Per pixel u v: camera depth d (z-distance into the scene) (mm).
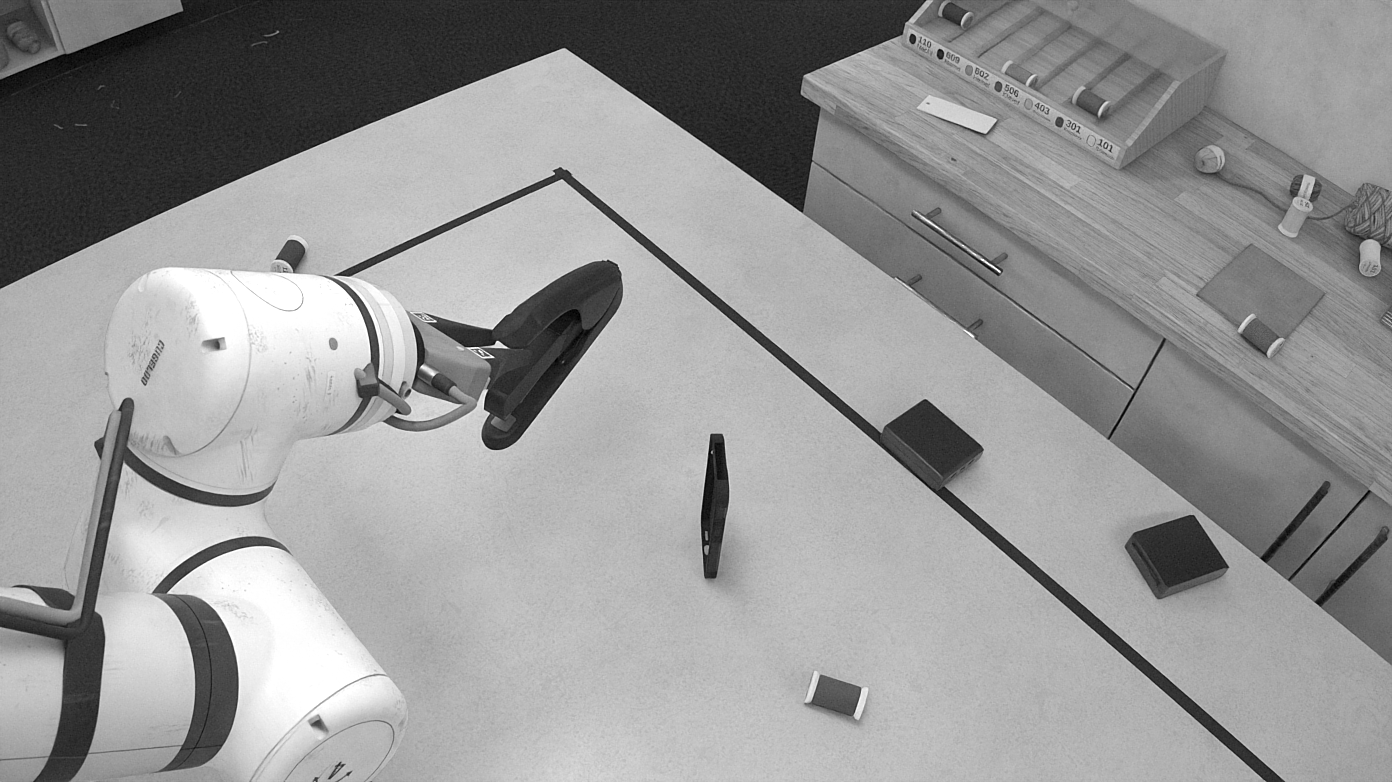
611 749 873
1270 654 958
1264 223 1370
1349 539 1171
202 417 477
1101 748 888
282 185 1380
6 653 344
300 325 527
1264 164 1477
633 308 1246
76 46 2935
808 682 926
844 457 1107
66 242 2459
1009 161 1421
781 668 934
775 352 1209
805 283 1294
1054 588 1005
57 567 952
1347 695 926
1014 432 1144
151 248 1281
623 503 1052
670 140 1491
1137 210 1365
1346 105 1391
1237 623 982
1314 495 1144
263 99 2926
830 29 3358
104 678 380
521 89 1567
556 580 986
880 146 1529
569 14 3334
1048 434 1144
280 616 488
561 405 1136
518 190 1392
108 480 401
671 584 990
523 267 1287
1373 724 903
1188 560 1001
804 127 2939
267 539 537
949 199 1469
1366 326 1234
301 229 1318
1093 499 1084
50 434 1065
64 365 1135
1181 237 1331
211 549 507
